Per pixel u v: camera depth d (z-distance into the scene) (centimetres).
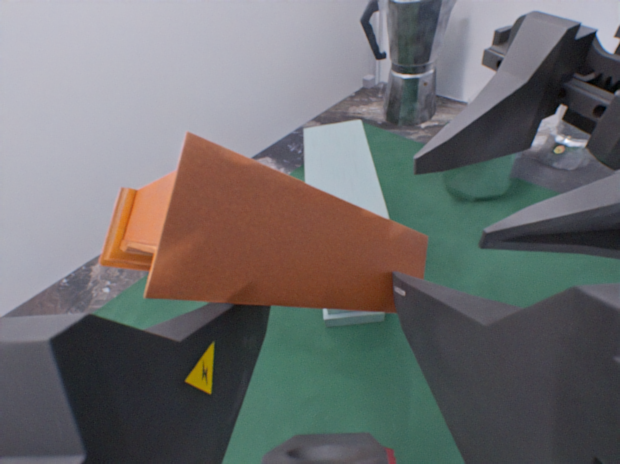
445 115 71.4
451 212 51.1
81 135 46.3
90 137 47.3
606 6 47.9
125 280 52.0
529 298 39.4
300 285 7.9
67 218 50.5
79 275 54.4
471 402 6.2
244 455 32.7
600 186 8.9
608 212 8.8
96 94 45.2
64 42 40.1
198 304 46.4
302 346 39.7
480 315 6.0
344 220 9.2
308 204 8.1
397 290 10.2
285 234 7.6
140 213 11.8
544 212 9.2
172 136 56.2
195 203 6.1
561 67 12.5
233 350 7.9
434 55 60.6
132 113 49.7
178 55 50.3
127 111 49.1
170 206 5.7
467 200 52.0
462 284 42.1
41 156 44.2
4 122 39.8
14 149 41.7
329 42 71.4
